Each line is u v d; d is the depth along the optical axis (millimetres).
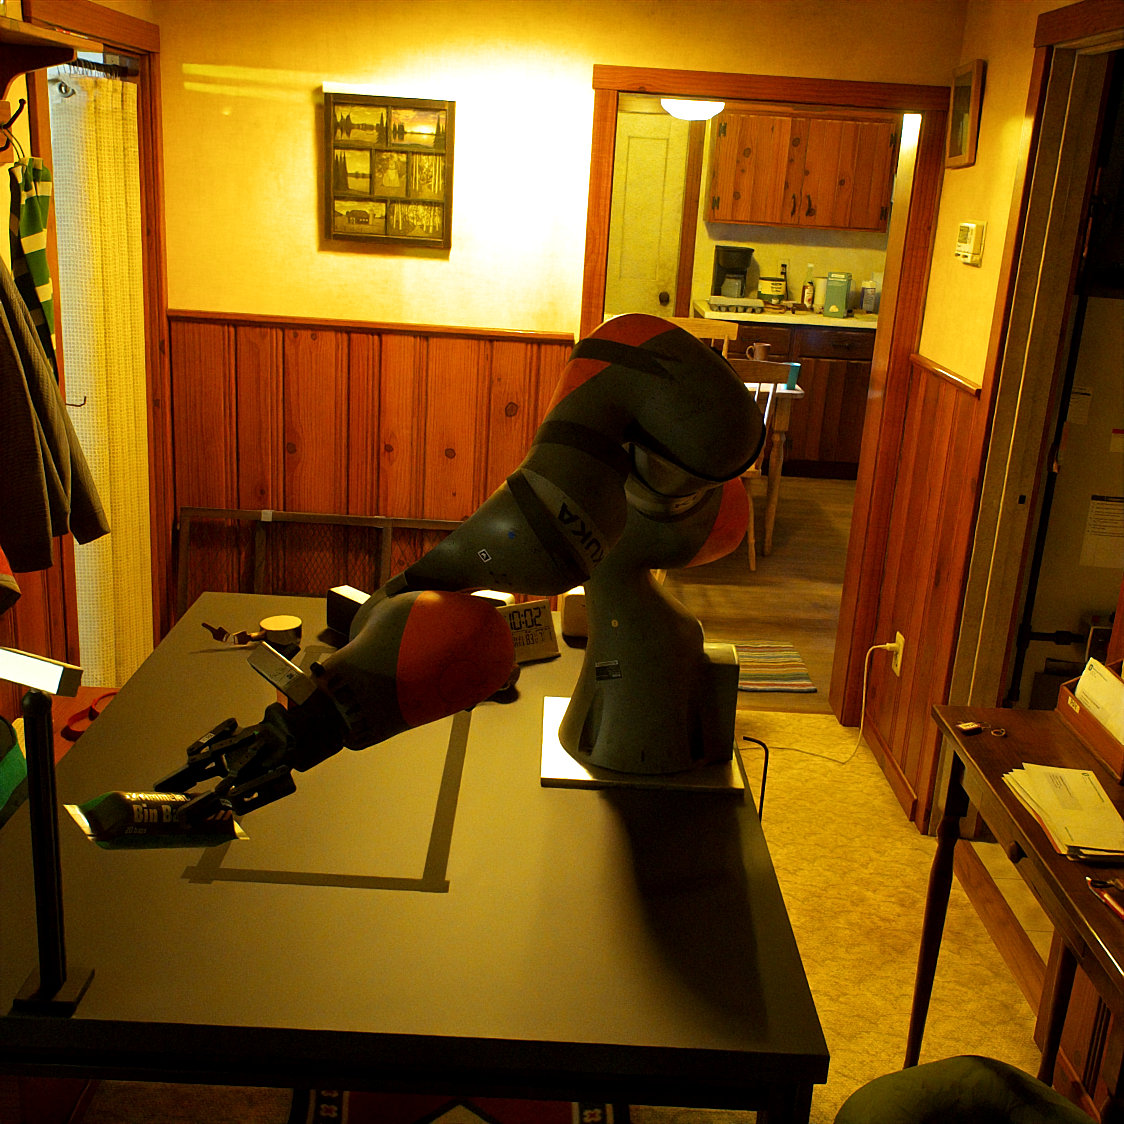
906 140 3663
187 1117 2257
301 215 3586
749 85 3481
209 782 1762
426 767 1844
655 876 1598
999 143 3143
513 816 1722
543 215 3594
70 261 3181
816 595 5307
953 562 3262
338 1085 1312
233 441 3756
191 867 1553
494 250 3620
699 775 1851
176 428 3742
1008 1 3139
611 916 1507
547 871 1594
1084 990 2392
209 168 3547
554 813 1737
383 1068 1306
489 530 1348
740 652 4597
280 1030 1281
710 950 1453
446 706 1314
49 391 2344
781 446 5665
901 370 3714
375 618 1332
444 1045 1286
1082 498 3347
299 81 3484
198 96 3492
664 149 7395
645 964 1420
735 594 5254
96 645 3454
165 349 3646
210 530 3833
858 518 3963
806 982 1407
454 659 1297
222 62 3468
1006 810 1880
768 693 4266
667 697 1842
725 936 1482
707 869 1622
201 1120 2252
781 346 7098
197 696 2033
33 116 2665
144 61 3414
